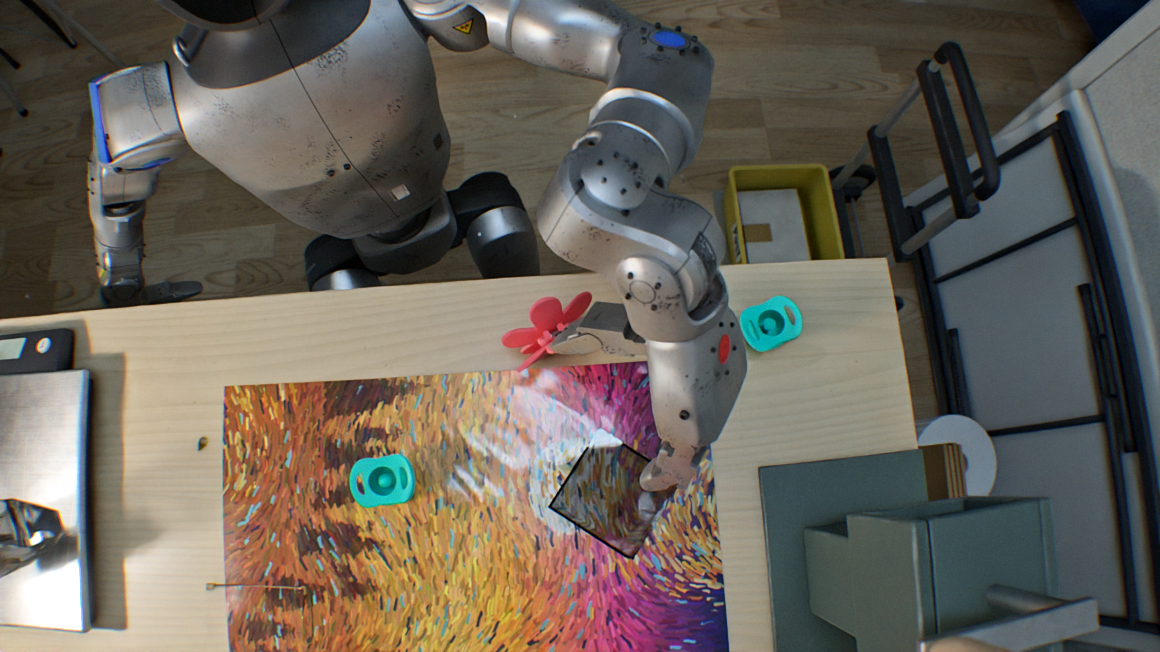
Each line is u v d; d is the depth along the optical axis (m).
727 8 1.756
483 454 0.571
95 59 1.717
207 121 0.424
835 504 0.557
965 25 1.773
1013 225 1.234
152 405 0.577
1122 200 0.997
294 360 0.590
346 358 0.591
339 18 0.415
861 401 0.588
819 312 0.608
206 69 0.407
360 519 0.555
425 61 0.470
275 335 0.596
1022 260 1.215
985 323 1.324
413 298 0.606
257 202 1.594
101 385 0.580
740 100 1.680
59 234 1.572
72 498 0.519
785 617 0.533
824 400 0.588
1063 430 1.110
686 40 0.393
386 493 0.557
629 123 0.337
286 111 0.437
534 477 0.567
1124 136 0.971
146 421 0.573
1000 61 1.744
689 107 0.356
